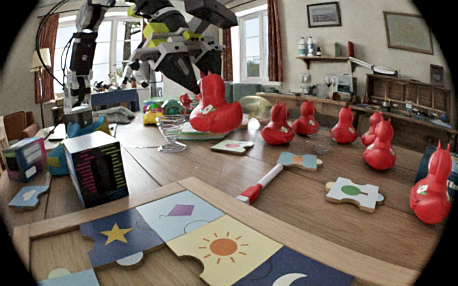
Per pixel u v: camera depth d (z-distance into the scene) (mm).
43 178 283
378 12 1474
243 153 422
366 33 1699
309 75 2434
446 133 935
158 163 377
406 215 178
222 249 160
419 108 1291
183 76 285
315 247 152
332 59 2103
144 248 155
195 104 1067
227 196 243
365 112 1579
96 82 2300
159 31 263
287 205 241
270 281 123
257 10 2959
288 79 2723
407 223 164
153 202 228
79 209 214
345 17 1830
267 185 294
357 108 1336
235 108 288
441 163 137
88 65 494
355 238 167
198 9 236
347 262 127
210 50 331
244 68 3599
